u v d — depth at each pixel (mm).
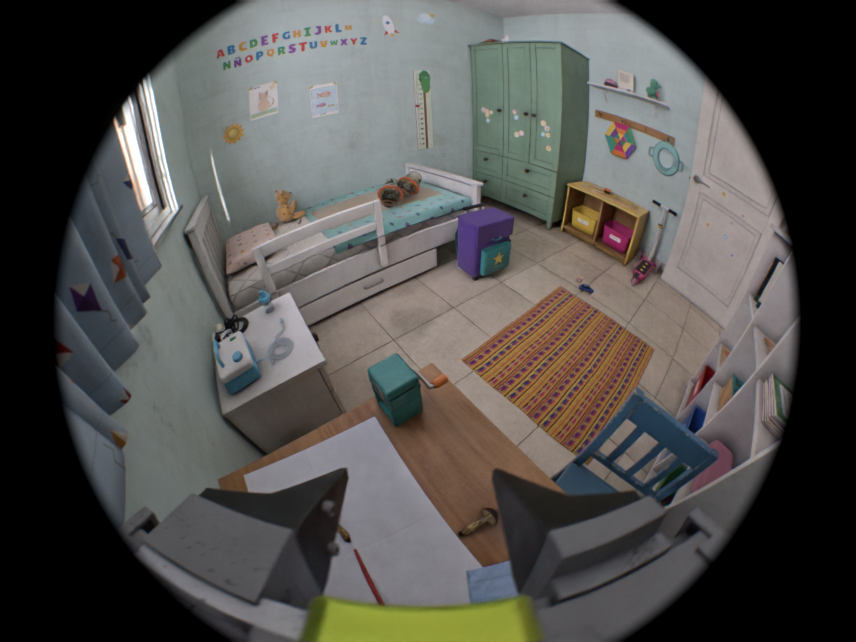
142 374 315
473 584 279
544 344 1425
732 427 424
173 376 455
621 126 1528
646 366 1250
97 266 128
